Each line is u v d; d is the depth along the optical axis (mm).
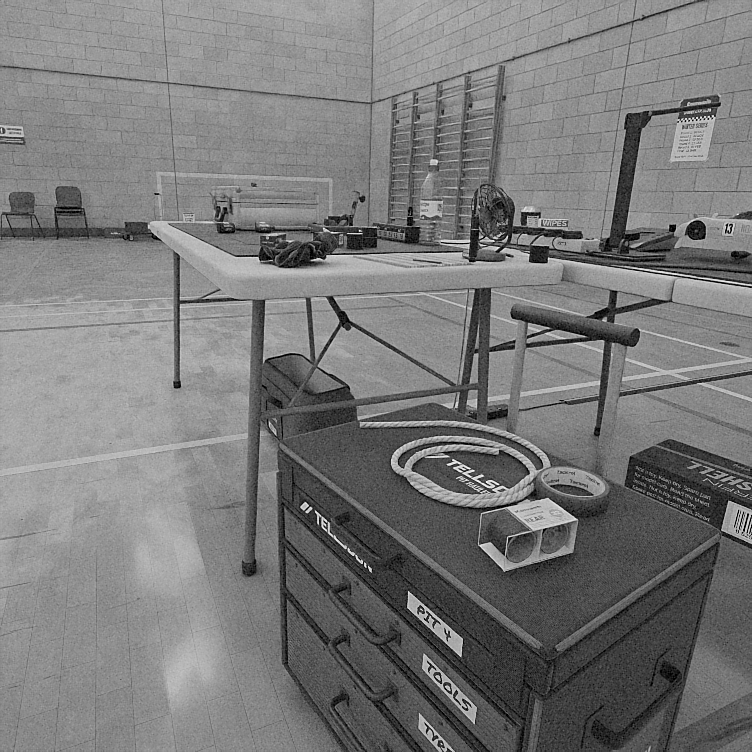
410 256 1275
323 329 3794
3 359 2951
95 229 10612
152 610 1217
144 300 4625
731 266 1251
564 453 2027
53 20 9476
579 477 763
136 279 5695
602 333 775
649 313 4646
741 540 1284
